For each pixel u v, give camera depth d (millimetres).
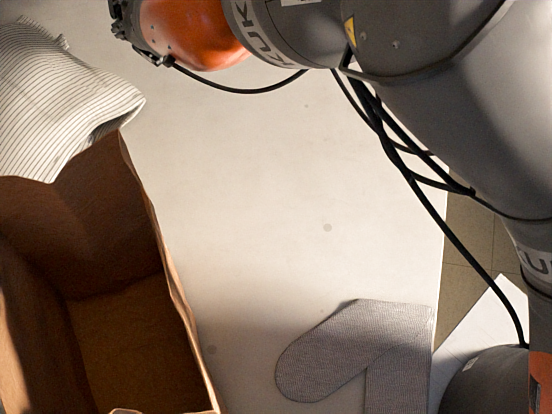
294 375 843
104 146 600
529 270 479
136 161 976
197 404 829
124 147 602
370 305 873
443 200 955
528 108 342
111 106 963
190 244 923
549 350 495
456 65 326
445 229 478
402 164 441
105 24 1083
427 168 977
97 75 985
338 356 854
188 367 850
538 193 387
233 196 954
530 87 337
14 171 878
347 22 367
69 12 1095
